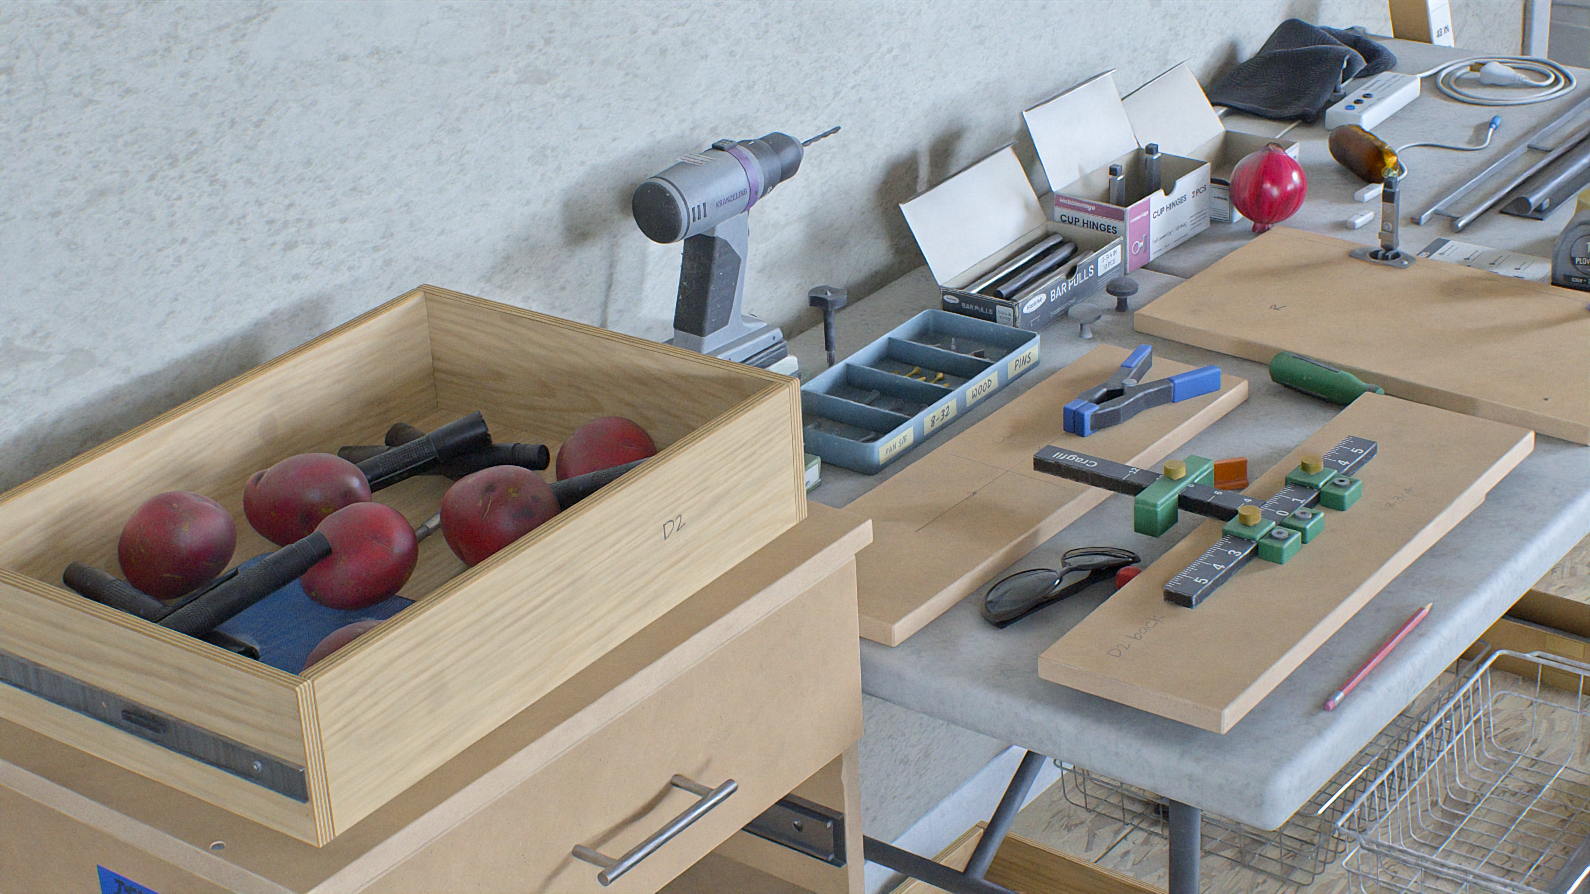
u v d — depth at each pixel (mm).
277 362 2087
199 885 1730
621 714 1876
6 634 1824
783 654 2011
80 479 1953
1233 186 2854
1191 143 2994
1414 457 2329
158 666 1737
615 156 2479
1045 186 3058
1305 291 2693
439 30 2271
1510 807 3257
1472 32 3840
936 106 2857
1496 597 2217
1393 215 2738
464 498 1962
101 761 1812
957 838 3199
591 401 2134
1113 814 3285
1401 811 3261
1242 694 2012
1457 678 3299
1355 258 2759
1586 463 2387
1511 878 3133
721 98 2579
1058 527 2322
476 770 1780
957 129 2897
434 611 1748
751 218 2655
